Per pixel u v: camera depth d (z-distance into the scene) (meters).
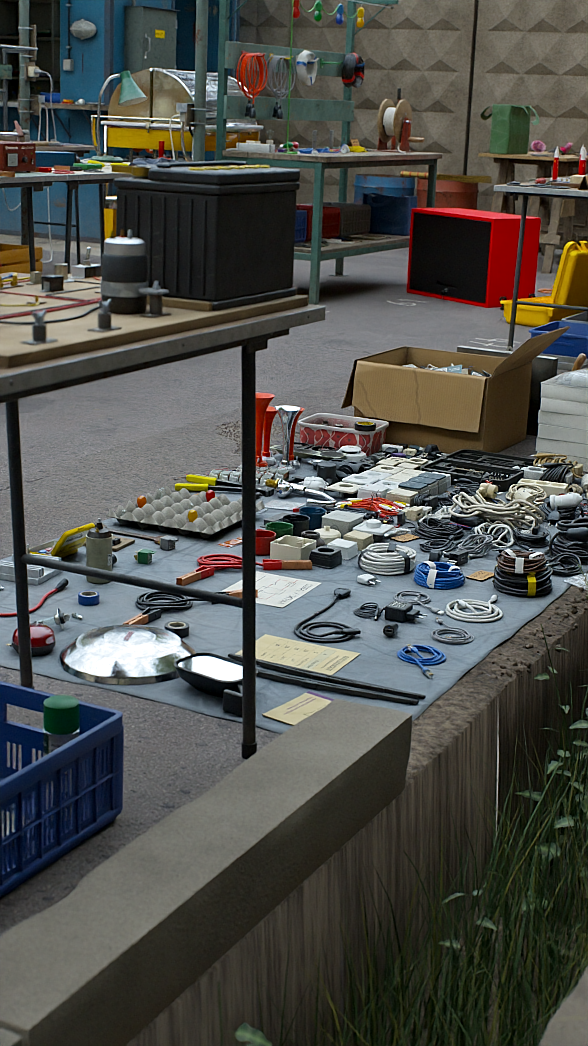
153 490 4.227
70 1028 1.652
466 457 4.703
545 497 4.254
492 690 2.887
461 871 2.573
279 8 12.258
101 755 2.294
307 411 5.392
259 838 2.008
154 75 8.299
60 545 3.504
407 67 11.886
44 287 2.264
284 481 4.242
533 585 3.418
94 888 1.862
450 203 11.395
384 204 9.008
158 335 1.981
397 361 5.156
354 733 2.352
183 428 5.030
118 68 10.757
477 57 11.634
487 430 4.751
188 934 1.864
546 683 3.150
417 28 11.787
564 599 3.440
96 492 4.180
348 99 9.344
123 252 2.042
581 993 1.614
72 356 1.811
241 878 1.972
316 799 2.151
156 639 2.932
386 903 2.432
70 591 3.338
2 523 3.844
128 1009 1.760
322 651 3.034
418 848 2.547
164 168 2.135
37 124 11.039
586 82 11.293
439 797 2.618
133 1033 1.780
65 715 2.221
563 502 4.071
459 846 2.733
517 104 11.569
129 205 2.162
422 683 2.894
